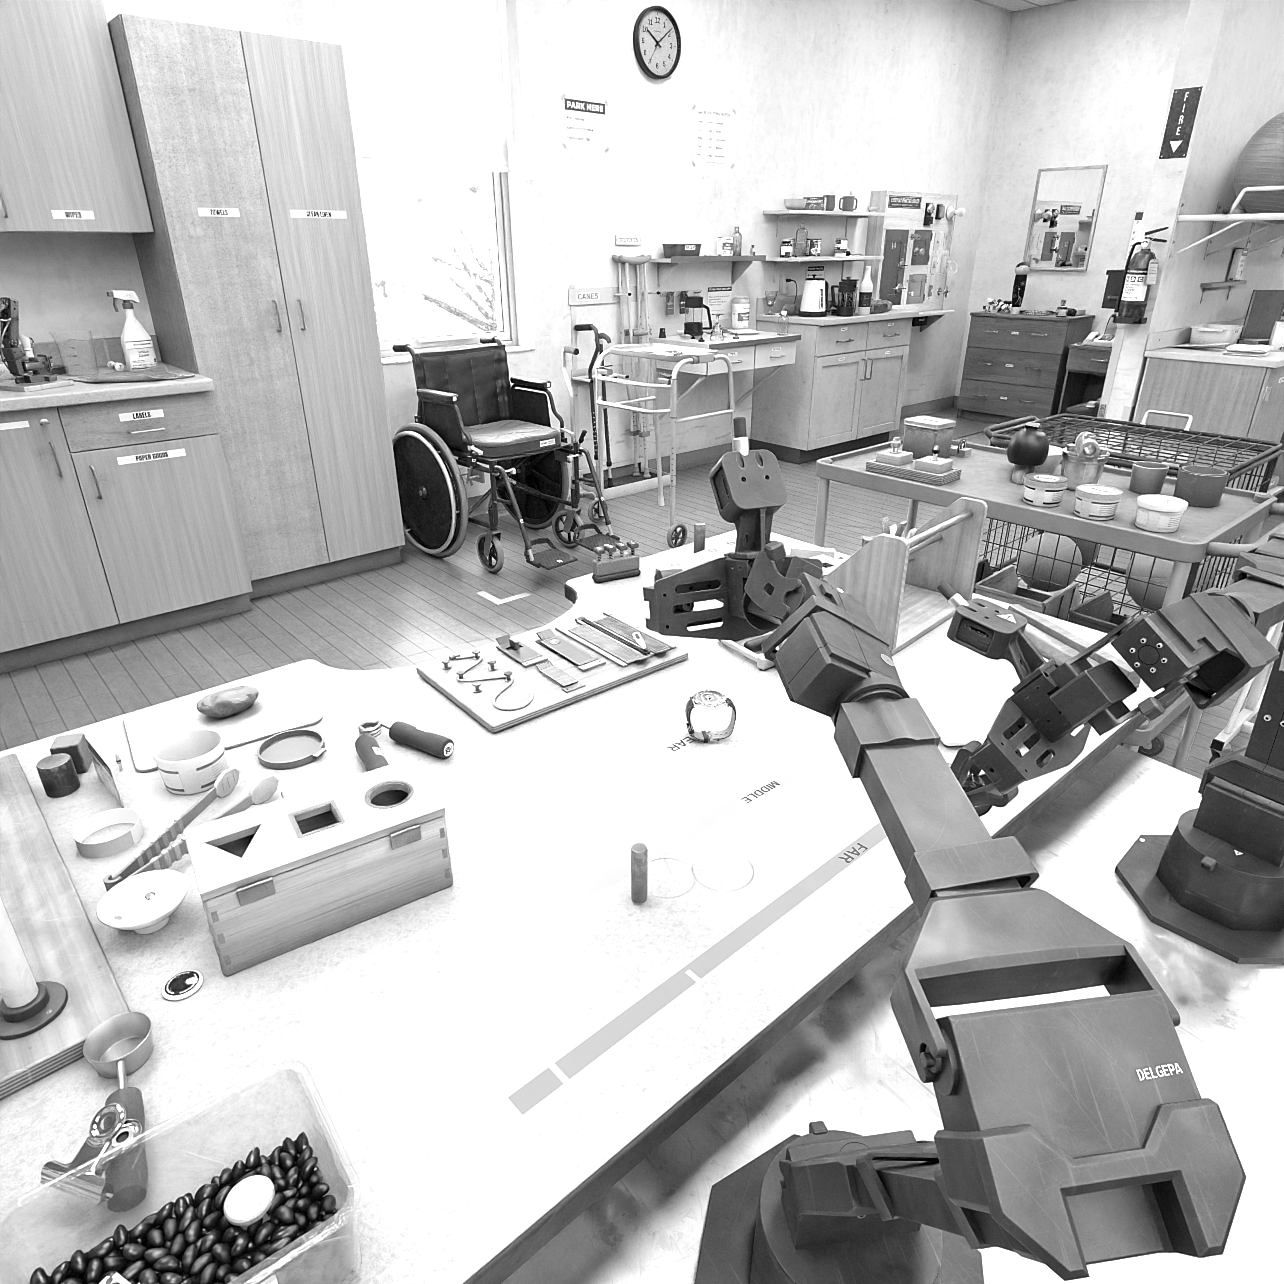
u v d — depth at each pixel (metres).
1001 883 0.384
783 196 5.285
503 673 1.212
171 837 0.882
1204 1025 0.824
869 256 5.659
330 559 3.561
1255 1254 0.638
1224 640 0.597
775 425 5.594
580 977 0.728
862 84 5.434
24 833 0.879
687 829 0.911
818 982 0.724
